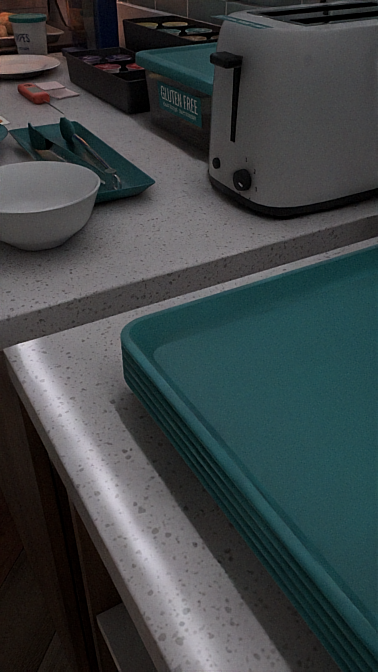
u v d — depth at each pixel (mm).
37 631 1167
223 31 641
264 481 315
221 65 603
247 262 619
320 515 297
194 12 1281
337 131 626
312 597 261
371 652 228
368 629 233
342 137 634
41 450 628
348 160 655
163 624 288
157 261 591
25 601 1218
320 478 316
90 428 398
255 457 329
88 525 356
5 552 1311
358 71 601
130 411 412
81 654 871
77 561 753
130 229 652
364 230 685
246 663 273
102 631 693
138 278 563
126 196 714
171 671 272
